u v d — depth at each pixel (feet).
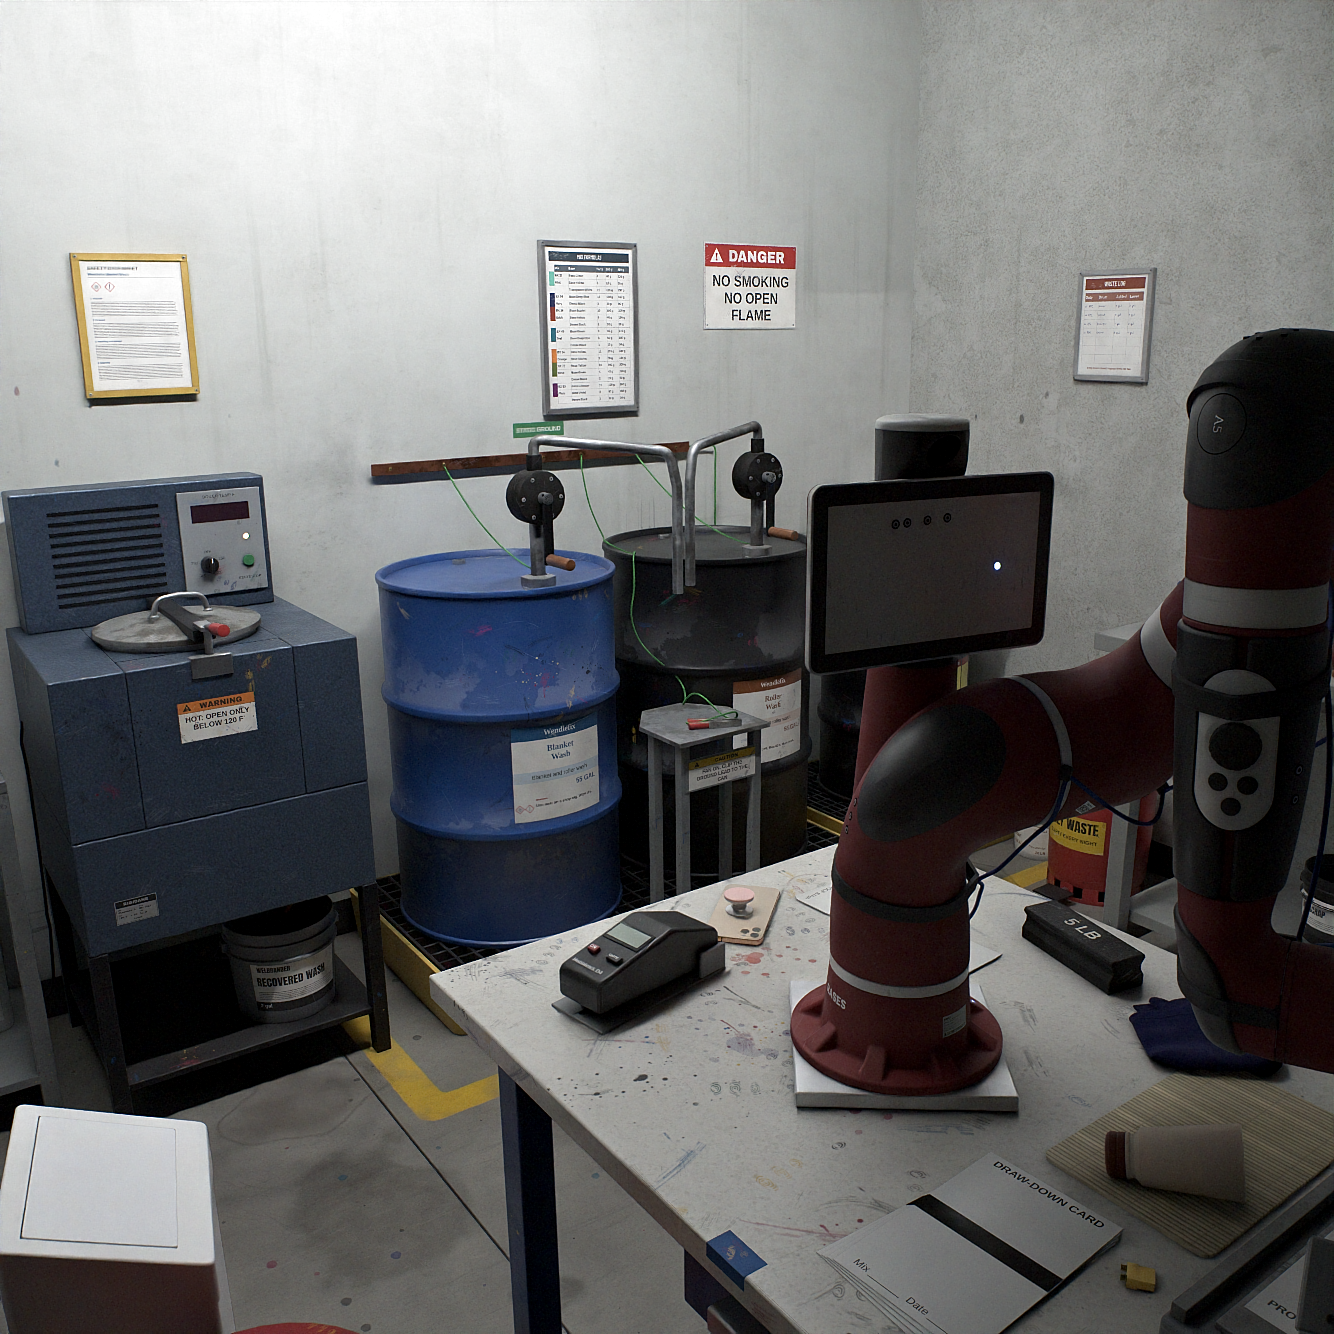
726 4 11.194
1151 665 3.386
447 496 10.629
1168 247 10.770
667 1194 3.329
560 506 9.089
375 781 10.802
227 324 9.256
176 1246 4.628
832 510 3.304
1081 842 11.197
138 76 8.527
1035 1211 3.215
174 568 8.894
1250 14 9.800
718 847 10.746
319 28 9.171
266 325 9.428
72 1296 4.421
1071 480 12.037
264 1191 7.577
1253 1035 2.682
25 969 7.920
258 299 9.350
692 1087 3.812
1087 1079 3.817
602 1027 4.129
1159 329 10.980
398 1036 9.304
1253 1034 2.681
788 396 12.609
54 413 8.687
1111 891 9.726
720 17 11.187
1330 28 9.308
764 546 10.351
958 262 12.736
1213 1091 3.720
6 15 7.976
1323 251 9.665
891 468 3.418
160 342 8.961
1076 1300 2.926
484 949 9.628
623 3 10.591
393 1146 8.015
